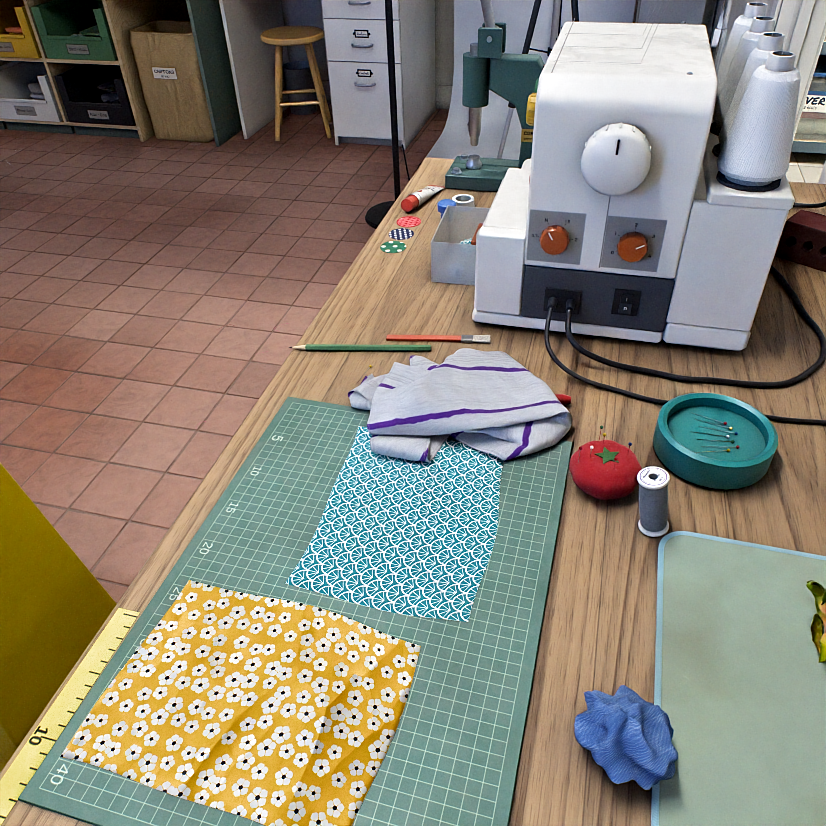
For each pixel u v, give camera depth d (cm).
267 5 367.6
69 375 210.2
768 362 78.1
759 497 62.7
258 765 45.6
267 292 244.7
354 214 292.4
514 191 85.8
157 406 197.6
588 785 44.4
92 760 46.1
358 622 53.6
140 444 185.4
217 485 65.7
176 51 338.9
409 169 328.8
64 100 364.9
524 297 80.8
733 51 81.5
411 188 118.3
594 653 51.4
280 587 56.3
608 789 44.2
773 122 64.4
